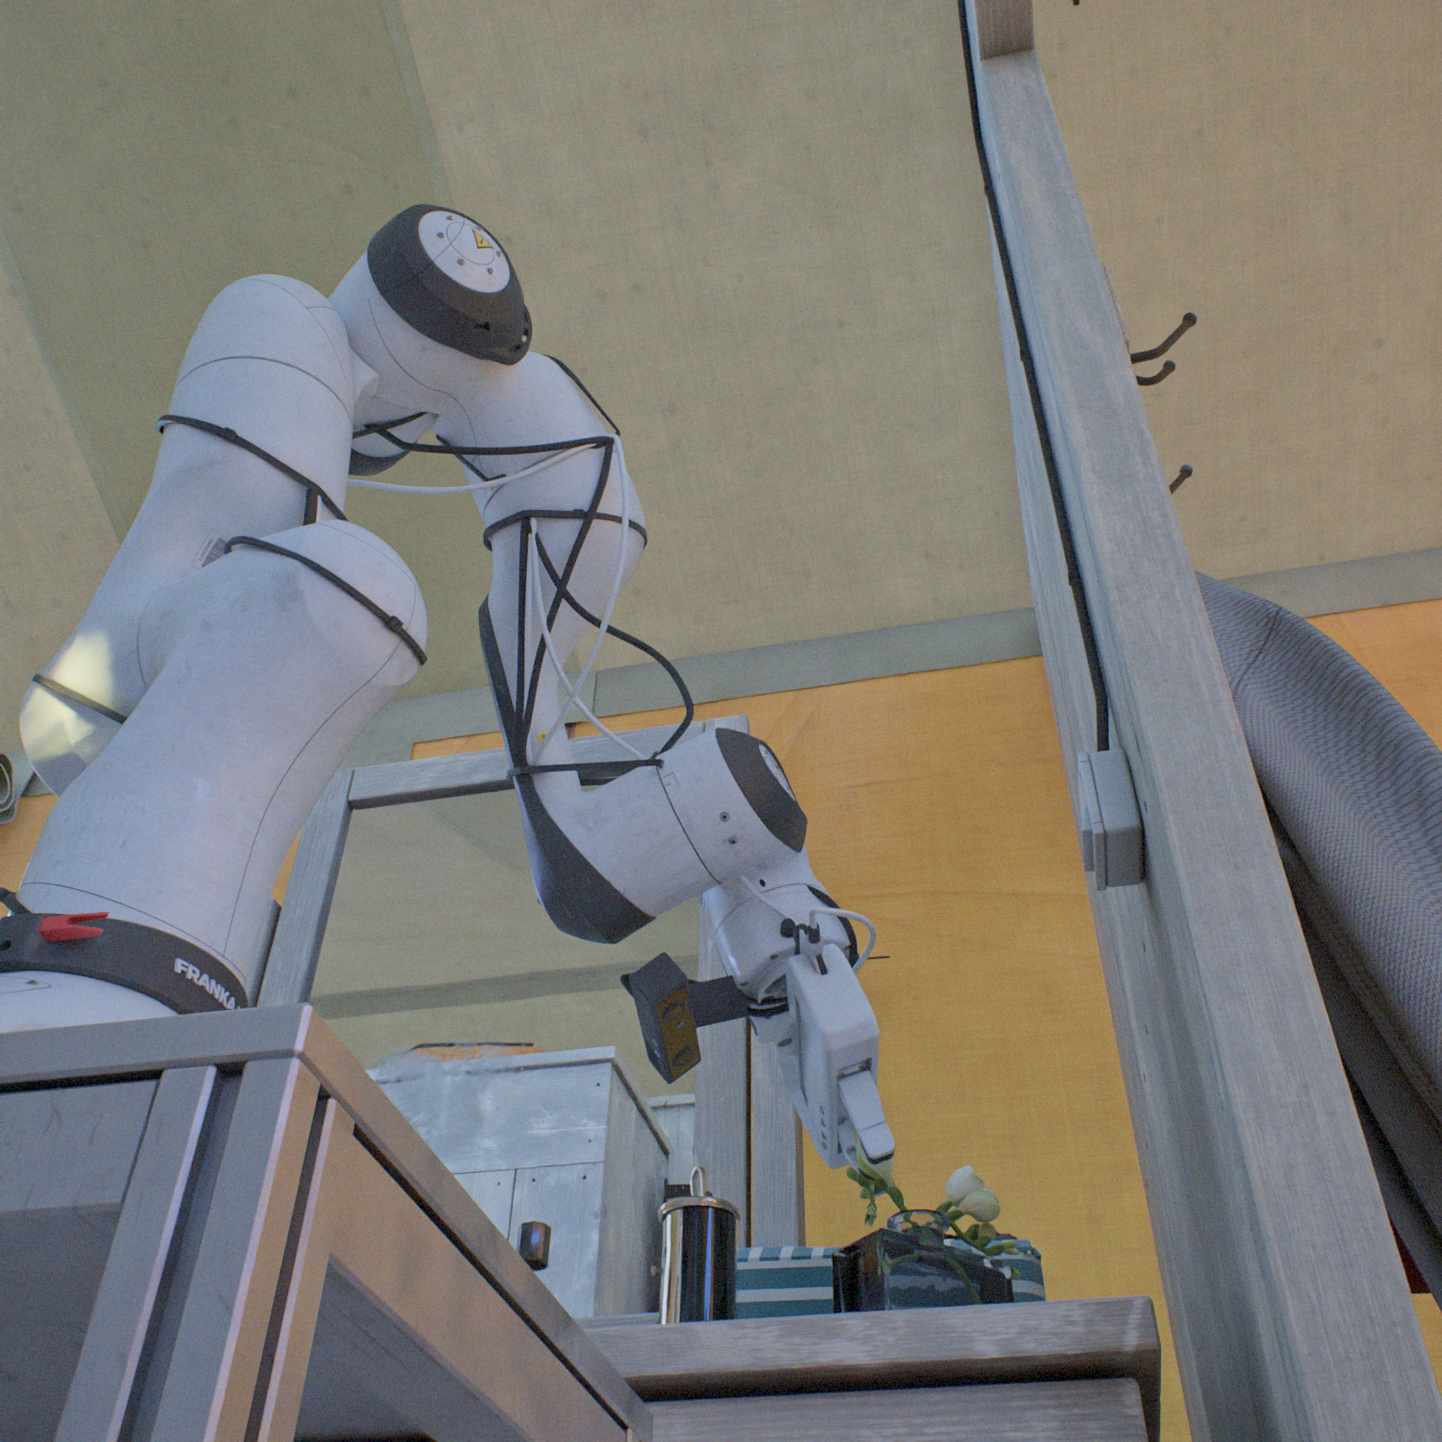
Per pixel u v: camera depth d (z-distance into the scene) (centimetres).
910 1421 72.6
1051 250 114.4
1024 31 136.0
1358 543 176.4
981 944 154.6
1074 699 131.0
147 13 161.2
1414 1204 95.2
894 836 166.2
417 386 97.1
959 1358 72.7
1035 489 144.6
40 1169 37.4
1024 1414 71.7
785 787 97.4
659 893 94.2
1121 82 153.6
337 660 70.9
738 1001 96.2
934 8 151.6
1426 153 154.0
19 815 202.6
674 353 173.3
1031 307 116.8
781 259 166.7
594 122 161.8
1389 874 99.0
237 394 83.5
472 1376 46.9
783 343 171.4
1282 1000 69.1
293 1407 35.2
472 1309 47.7
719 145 161.4
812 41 154.4
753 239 166.0
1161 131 155.5
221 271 174.2
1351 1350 58.6
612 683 192.8
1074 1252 131.7
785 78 156.9
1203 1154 80.0
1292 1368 59.0
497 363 99.2
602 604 102.0
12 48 164.3
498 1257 50.1
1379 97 151.8
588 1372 58.2
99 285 176.4
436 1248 45.4
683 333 172.0
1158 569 89.3
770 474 179.3
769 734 180.8
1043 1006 148.5
